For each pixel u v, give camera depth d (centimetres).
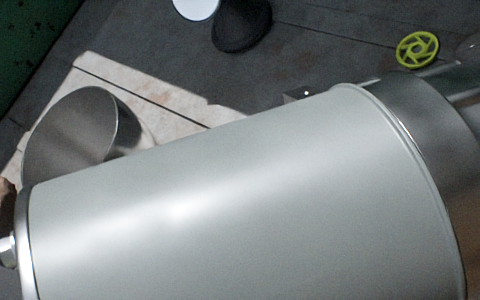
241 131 23.6
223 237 20.0
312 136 22.3
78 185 22.5
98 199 21.4
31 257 19.8
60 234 20.4
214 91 53.3
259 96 50.0
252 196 20.7
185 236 20.1
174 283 19.5
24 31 69.9
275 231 20.2
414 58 42.4
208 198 20.8
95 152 50.5
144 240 20.0
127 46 64.4
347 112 23.1
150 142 44.5
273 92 49.3
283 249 20.0
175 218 20.4
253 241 20.0
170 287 19.4
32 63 72.0
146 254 19.8
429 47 42.4
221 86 53.1
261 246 20.0
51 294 19.2
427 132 21.7
